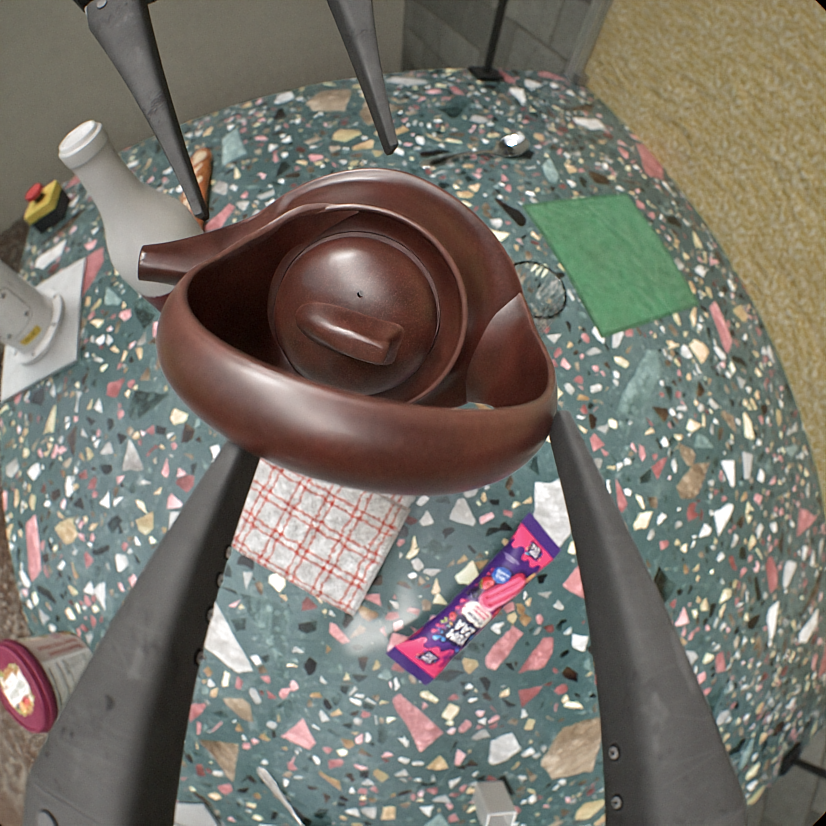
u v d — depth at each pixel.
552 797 0.279
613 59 0.499
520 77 0.596
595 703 0.317
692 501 0.383
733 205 0.440
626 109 0.554
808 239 0.323
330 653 0.324
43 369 0.367
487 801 0.251
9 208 1.306
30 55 0.617
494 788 0.274
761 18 0.173
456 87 0.561
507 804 0.244
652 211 0.505
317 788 0.276
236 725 0.292
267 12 1.108
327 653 0.324
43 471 0.342
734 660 0.327
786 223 0.352
